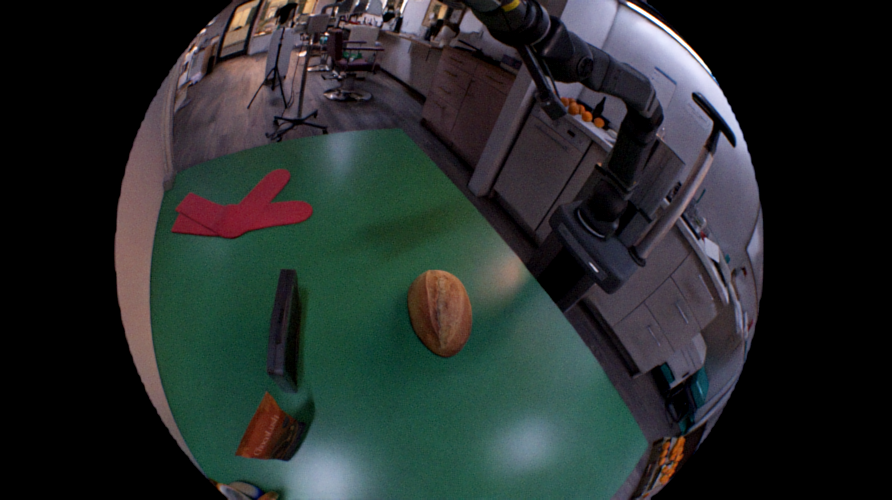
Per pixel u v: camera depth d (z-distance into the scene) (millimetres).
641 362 1308
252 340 353
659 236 669
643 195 692
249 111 2139
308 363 368
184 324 304
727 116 583
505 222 2000
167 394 191
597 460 353
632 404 1249
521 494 298
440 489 290
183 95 2030
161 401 148
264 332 370
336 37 2003
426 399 388
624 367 1436
